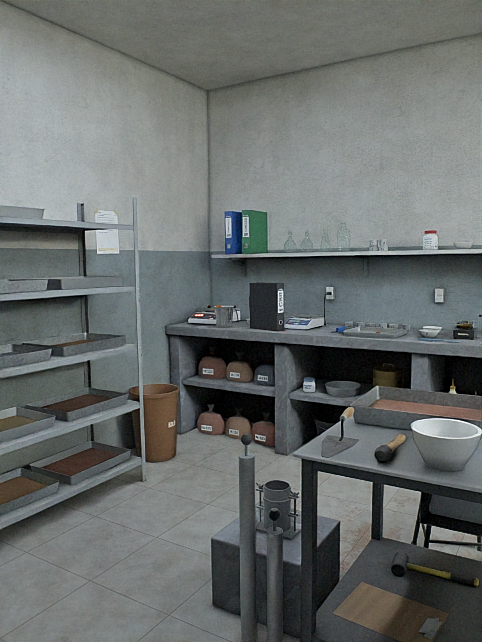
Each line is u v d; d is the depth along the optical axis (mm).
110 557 2537
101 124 3650
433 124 3699
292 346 3861
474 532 1473
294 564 1939
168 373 4390
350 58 3928
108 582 2332
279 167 4360
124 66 3804
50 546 2637
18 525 2854
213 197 4728
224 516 2949
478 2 3047
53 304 3385
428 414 1819
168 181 4279
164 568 2441
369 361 4083
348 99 4001
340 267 4167
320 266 4255
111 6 3069
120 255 3867
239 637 1973
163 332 4313
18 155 3117
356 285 4113
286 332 3793
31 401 3276
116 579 2355
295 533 2133
